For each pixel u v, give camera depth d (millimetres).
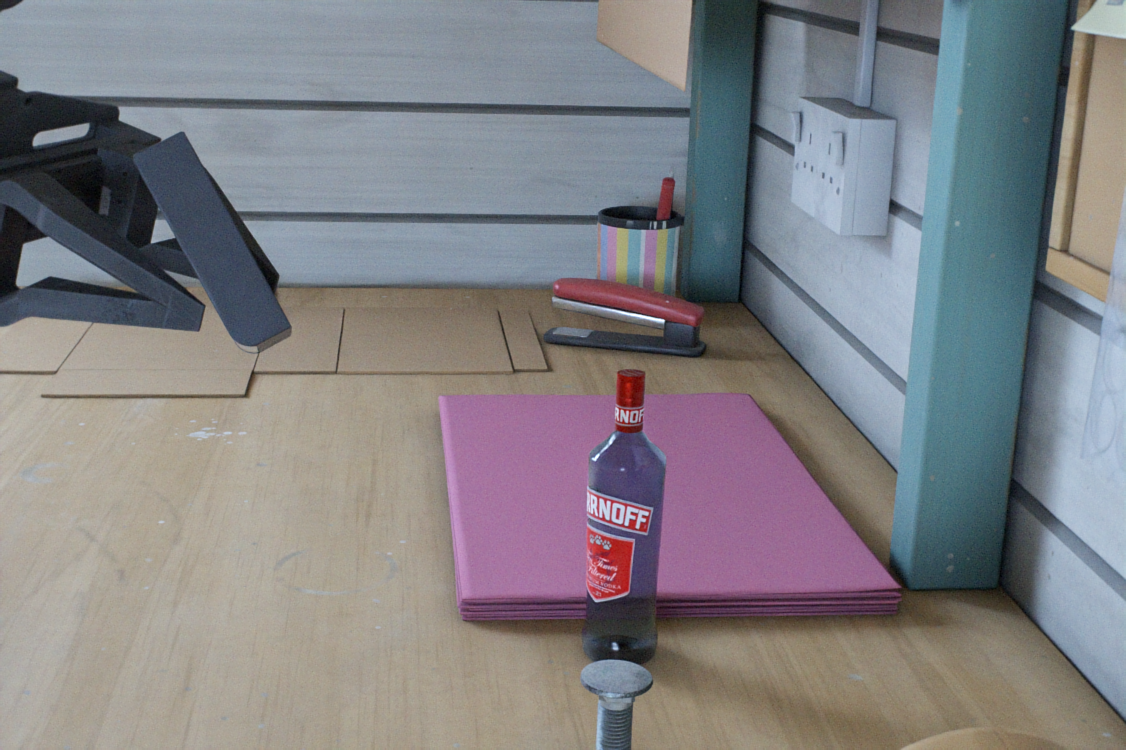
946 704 771
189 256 524
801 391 1293
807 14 1371
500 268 1700
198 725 728
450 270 1695
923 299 876
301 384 1267
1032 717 761
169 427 1150
